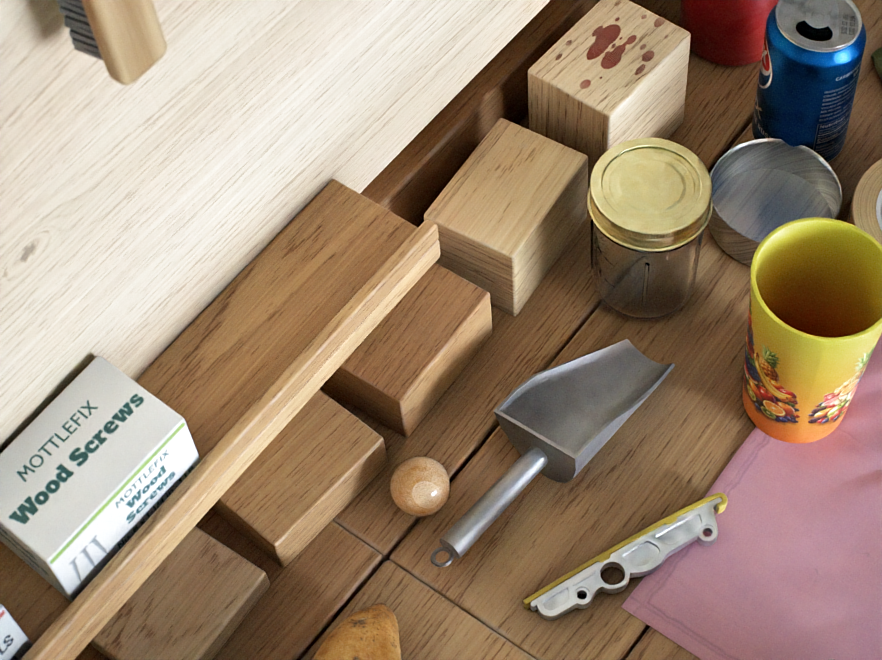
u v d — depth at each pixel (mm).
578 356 953
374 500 908
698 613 857
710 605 859
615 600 865
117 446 723
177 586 864
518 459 888
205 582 865
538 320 969
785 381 851
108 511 714
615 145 970
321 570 886
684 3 1058
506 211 935
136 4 568
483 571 880
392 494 885
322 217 850
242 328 814
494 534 892
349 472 884
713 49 1062
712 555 875
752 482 899
